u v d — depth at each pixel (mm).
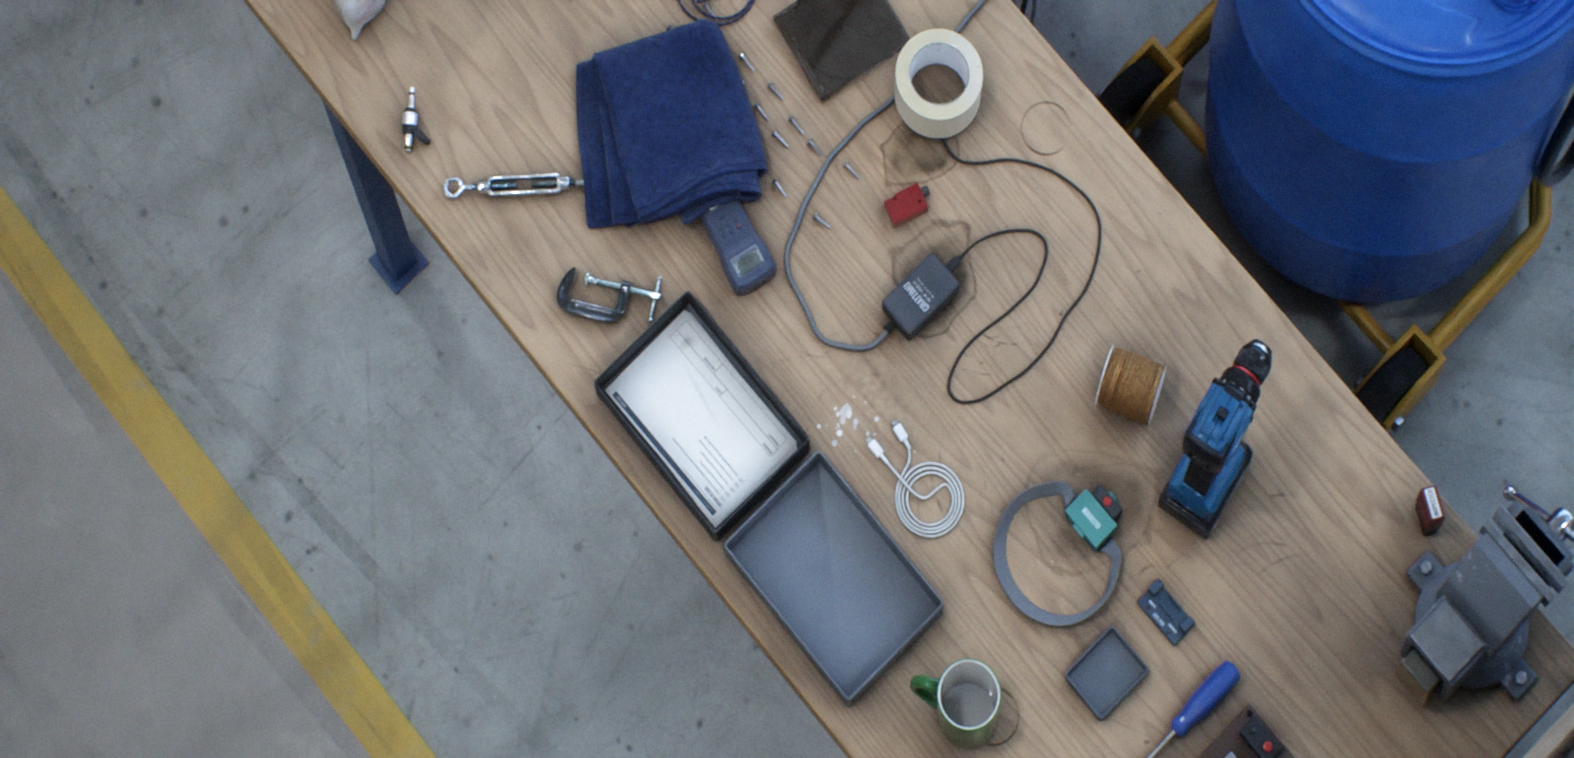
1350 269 5143
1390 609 4328
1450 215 4954
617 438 4416
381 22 4584
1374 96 4633
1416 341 5240
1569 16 4535
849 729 4303
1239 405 4155
